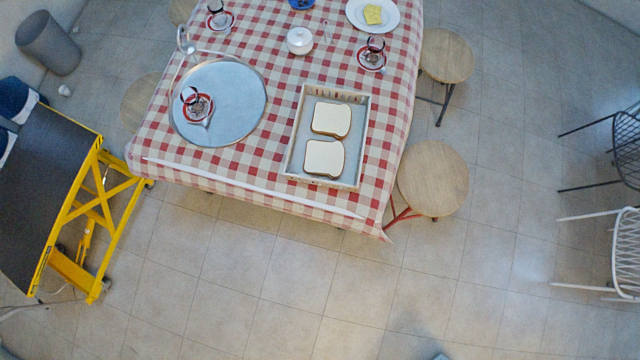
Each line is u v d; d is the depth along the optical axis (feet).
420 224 5.342
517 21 6.481
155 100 3.236
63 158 3.477
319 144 3.019
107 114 5.891
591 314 4.827
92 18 6.569
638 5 5.785
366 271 5.164
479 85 6.005
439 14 6.450
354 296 5.066
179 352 4.823
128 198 5.469
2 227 3.252
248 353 4.839
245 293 5.084
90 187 5.522
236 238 5.304
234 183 3.037
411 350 4.826
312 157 2.989
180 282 5.119
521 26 6.445
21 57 5.371
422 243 5.263
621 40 6.524
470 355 4.767
